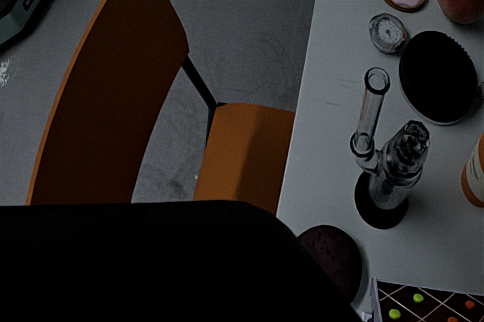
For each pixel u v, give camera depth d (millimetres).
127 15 530
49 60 1481
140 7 549
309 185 449
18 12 1427
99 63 502
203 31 1438
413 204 430
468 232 412
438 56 455
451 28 497
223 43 1412
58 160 453
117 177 564
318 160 457
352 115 470
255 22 1429
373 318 362
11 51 1528
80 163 490
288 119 805
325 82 487
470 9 447
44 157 431
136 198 1264
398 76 476
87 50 477
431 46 460
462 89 438
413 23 504
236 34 1419
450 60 452
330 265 391
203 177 785
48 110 1406
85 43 472
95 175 519
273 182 777
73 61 462
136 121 592
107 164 541
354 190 442
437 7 510
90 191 511
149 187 1271
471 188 403
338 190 444
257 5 1453
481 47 484
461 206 422
